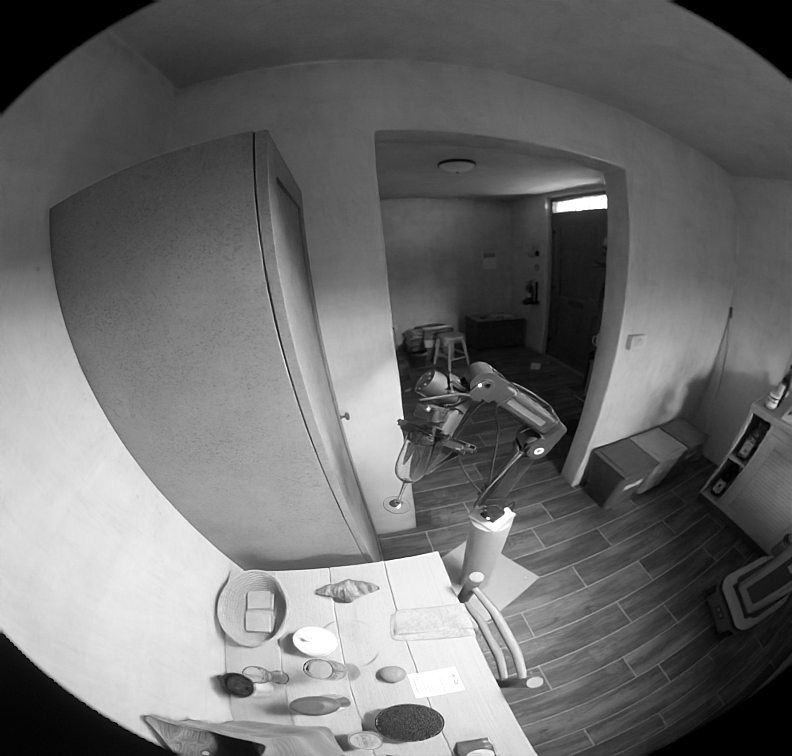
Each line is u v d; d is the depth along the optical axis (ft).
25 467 0.576
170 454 1.549
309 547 2.264
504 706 0.787
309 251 2.677
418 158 5.860
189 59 0.768
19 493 0.475
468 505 5.601
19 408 0.628
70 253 0.849
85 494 0.940
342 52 1.395
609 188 3.216
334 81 1.738
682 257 3.604
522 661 1.125
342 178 2.391
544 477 6.124
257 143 0.920
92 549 0.783
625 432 5.271
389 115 2.096
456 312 14.447
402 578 2.128
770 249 2.960
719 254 3.779
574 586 3.447
